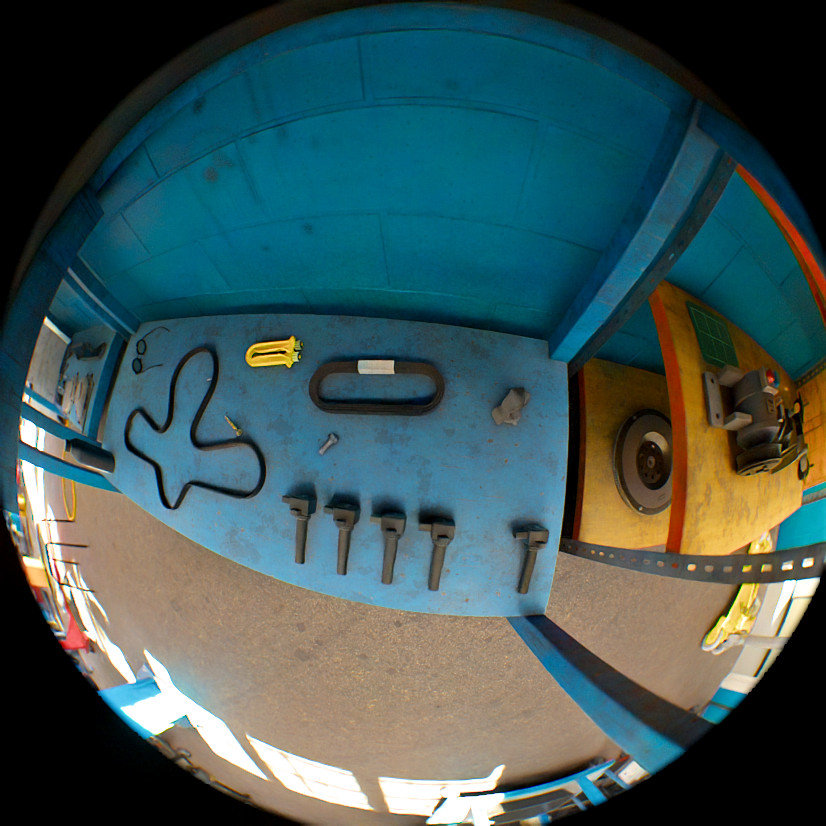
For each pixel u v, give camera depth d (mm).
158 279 576
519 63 128
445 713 533
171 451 572
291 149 294
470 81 179
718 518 264
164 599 598
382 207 432
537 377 620
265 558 511
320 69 147
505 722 502
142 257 459
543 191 346
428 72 170
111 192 172
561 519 535
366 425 592
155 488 541
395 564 516
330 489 557
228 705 455
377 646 621
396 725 511
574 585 662
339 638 625
